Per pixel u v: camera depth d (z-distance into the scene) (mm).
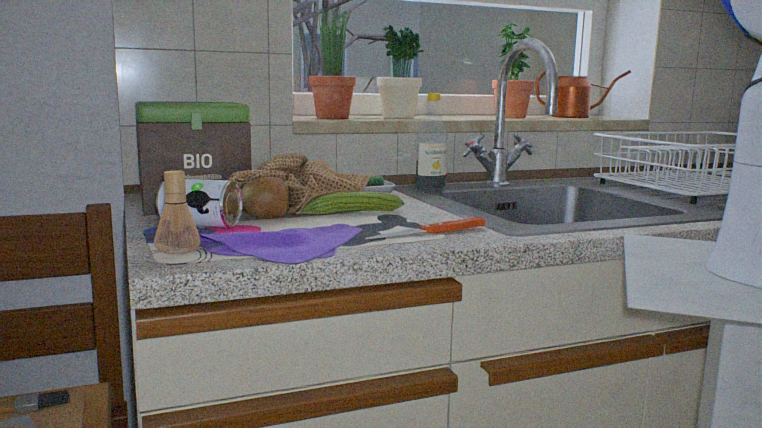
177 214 864
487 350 1011
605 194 1468
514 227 1078
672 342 1113
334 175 1283
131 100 1277
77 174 1273
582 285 1057
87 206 1251
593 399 1117
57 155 1253
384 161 1505
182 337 827
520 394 1054
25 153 1232
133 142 1294
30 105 1219
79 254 1266
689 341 1129
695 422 1228
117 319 1314
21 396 805
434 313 961
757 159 765
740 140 791
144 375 818
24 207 1249
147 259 854
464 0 1722
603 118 1766
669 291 743
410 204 1276
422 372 968
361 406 907
